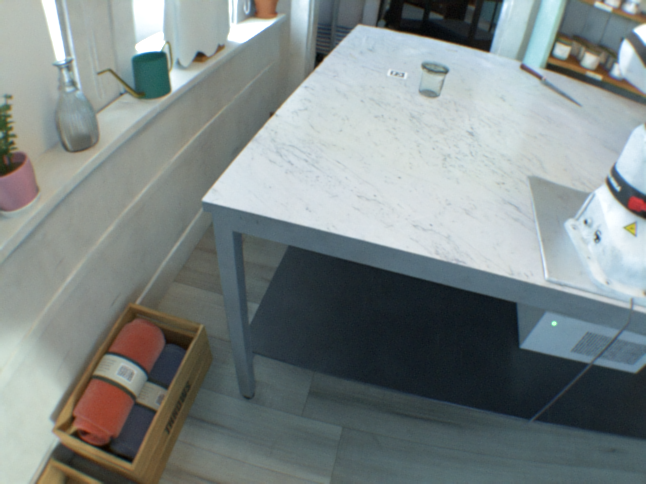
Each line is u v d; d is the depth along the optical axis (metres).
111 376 0.944
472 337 1.144
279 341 1.075
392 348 1.095
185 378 1.050
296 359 1.042
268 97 2.098
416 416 1.191
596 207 0.643
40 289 0.797
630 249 0.569
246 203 0.666
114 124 0.972
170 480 0.970
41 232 0.771
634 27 1.515
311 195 0.699
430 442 1.132
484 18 5.746
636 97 1.732
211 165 1.613
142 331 1.057
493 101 1.124
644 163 0.543
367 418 1.174
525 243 0.668
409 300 1.223
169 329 1.166
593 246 0.641
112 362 0.973
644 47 0.464
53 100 0.847
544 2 1.540
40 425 0.835
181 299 1.415
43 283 0.805
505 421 1.194
